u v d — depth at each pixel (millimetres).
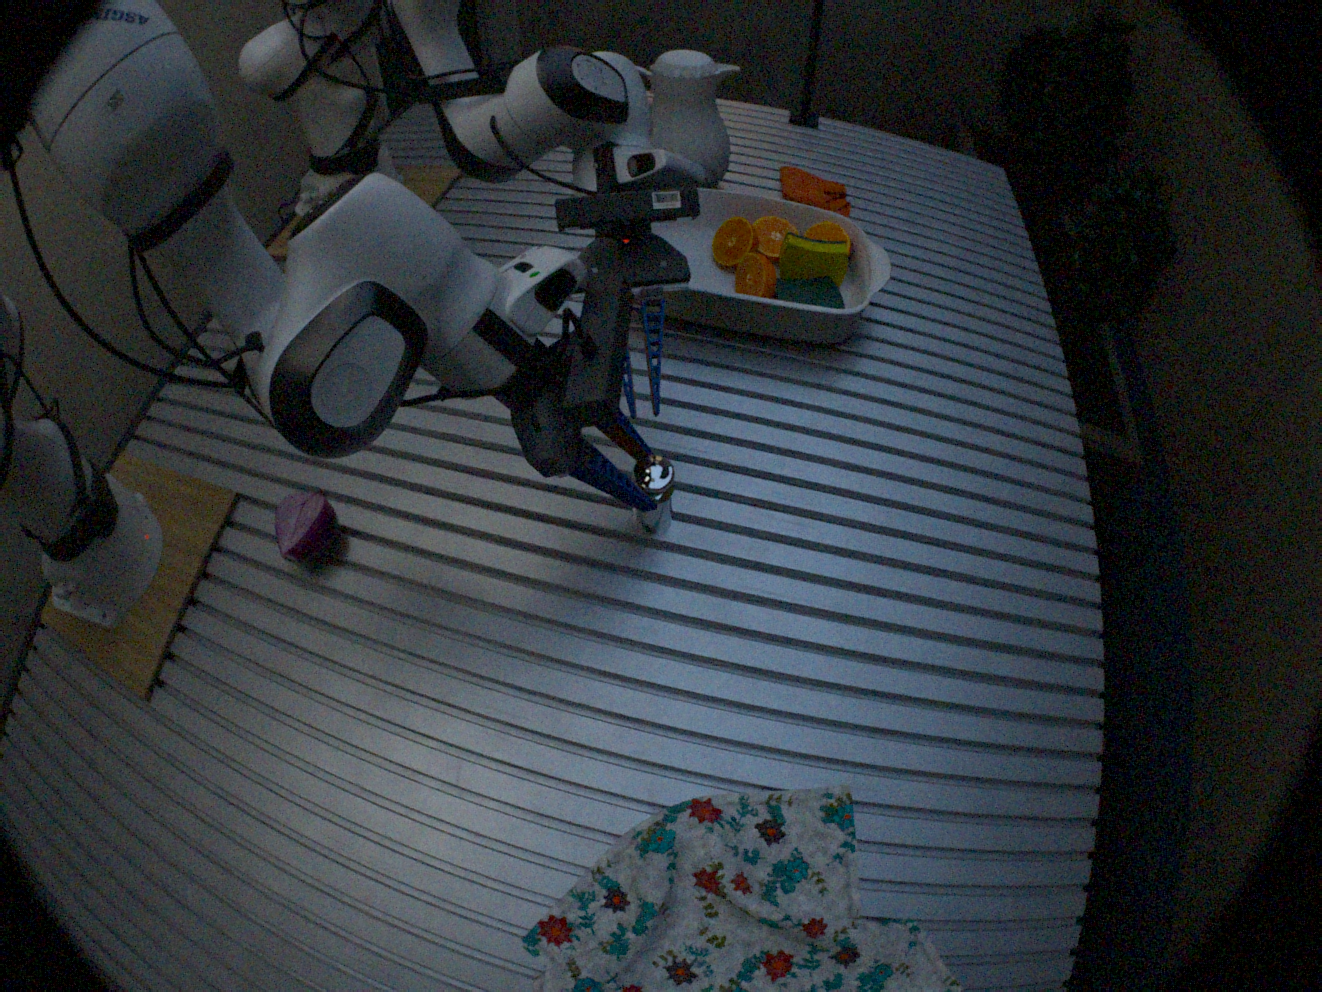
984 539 655
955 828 496
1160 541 1128
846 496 700
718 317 787
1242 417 853
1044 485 692
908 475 700
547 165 1046
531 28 2128
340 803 514
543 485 701
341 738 548
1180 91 973
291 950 428
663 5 2166
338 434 372
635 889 468
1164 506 1134
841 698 571
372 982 431
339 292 357
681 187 587
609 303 471
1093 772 507
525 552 655
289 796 524
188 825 482
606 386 430
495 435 732
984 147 2034
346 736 550
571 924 463
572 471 535
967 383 783
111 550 554
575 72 503
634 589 633
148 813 486
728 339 808
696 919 465
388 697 573
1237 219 831
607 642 618
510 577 651
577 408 432
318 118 777
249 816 497
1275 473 729
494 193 1001
